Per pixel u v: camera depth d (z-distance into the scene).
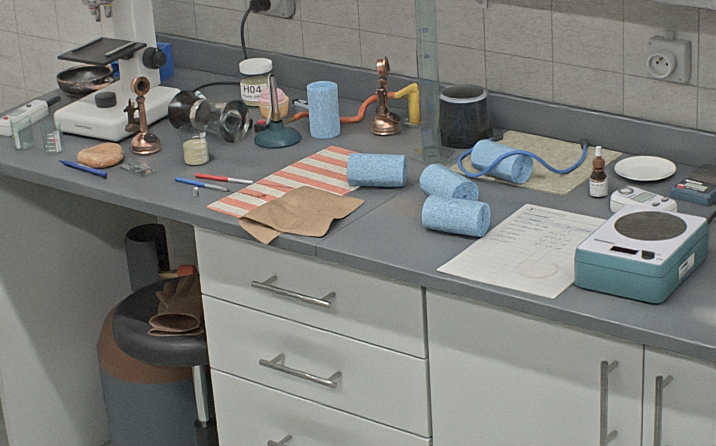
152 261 3.522
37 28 3.896
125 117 3.205
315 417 2.938
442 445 2.770
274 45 3.453
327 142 3.140
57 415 3.710
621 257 2.443
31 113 3.331
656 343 2.369
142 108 3.120
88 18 3.772
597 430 2.551
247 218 2.807
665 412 2.456
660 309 2.427
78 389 3.751
